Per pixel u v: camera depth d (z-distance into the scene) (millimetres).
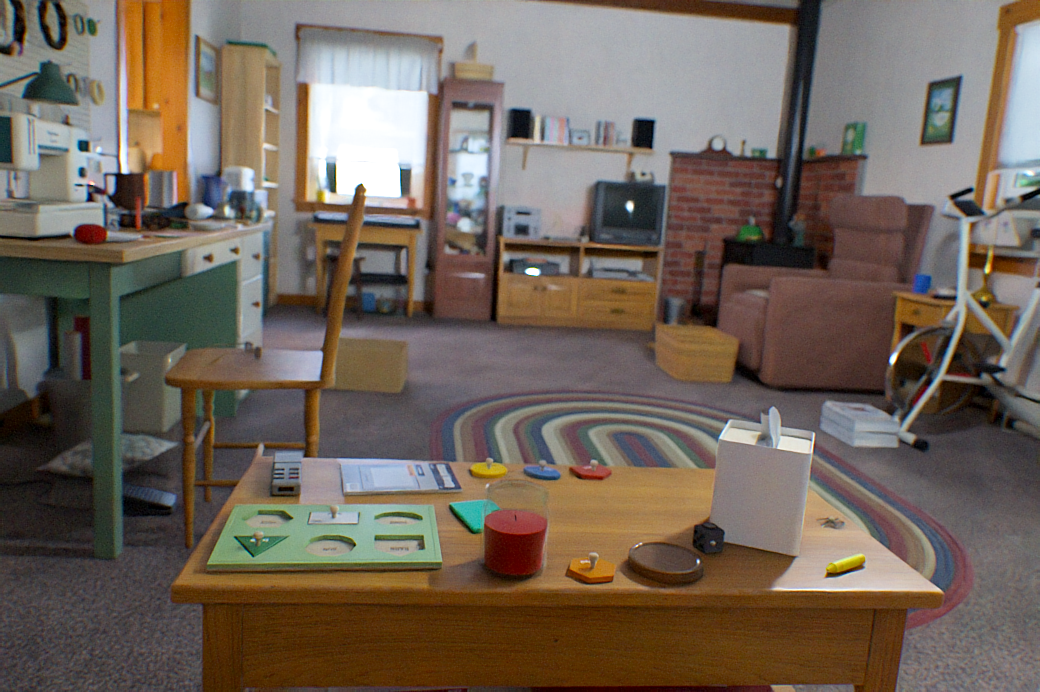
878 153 5554
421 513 1224
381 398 3738
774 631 1117
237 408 3414
